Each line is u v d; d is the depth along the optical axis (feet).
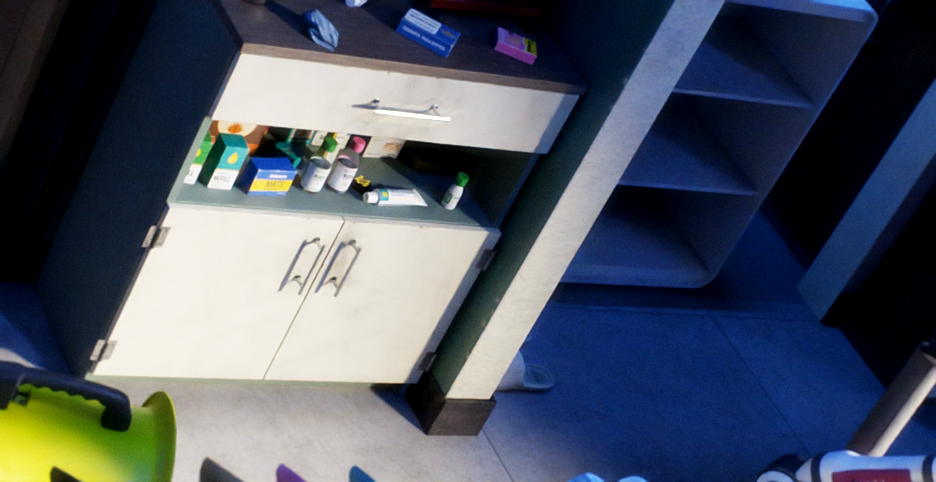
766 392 17.435
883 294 18.360
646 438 16.211
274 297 13.988
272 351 14.328
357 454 14.610
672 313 17.764
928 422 18.157
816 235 19.105
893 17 18.528
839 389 17.957
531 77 13.630
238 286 13.783
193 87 12.929
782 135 17.563
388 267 14.245
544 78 13.695
